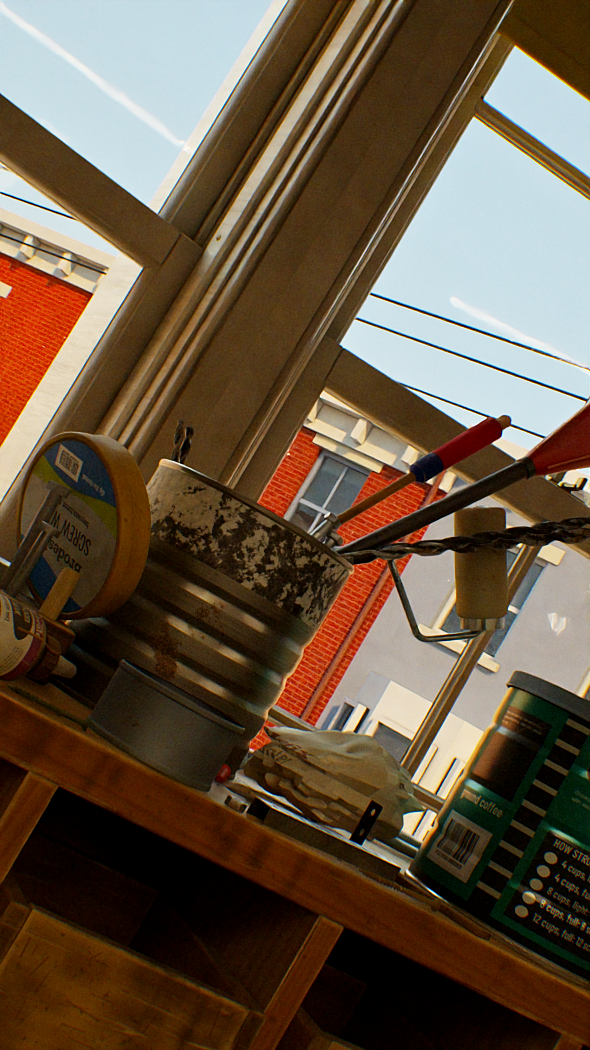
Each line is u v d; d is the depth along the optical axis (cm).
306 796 97.9
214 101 193.9
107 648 93.6
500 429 115.9
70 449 93.2
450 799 99.8
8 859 76.4
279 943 85.8
